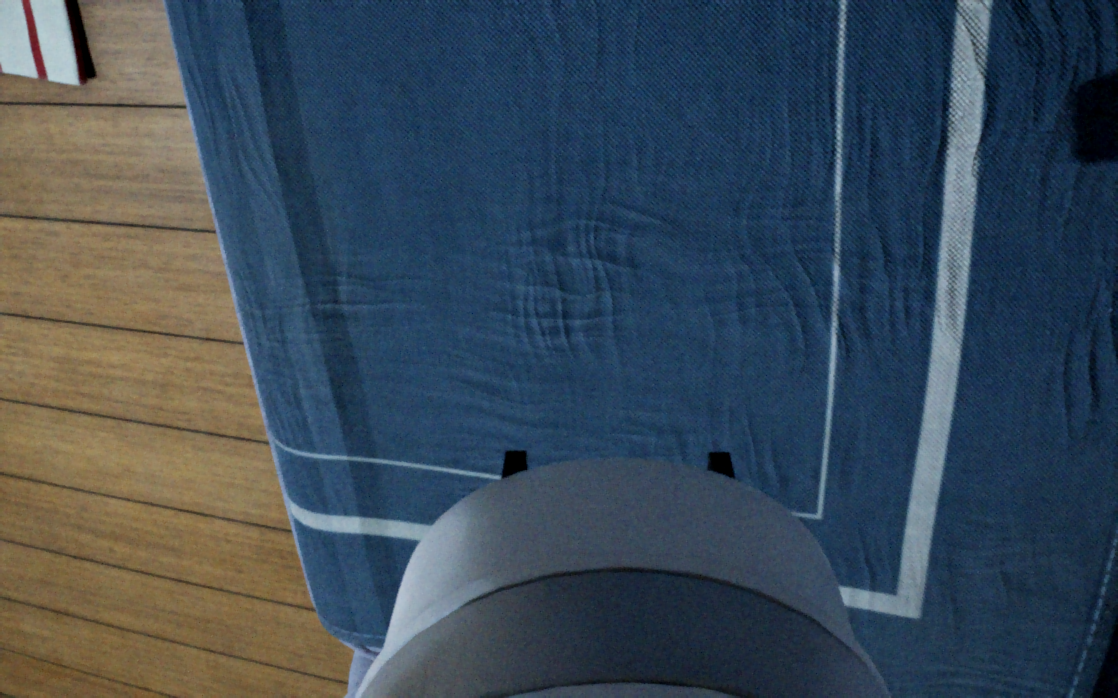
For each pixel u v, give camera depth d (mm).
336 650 1250
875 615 356
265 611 1253
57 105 952
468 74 299
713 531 166
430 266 338
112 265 1034
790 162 285
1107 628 326
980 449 312
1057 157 261
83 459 1209
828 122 276
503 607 131
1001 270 282
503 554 164
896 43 260
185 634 1333
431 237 332
